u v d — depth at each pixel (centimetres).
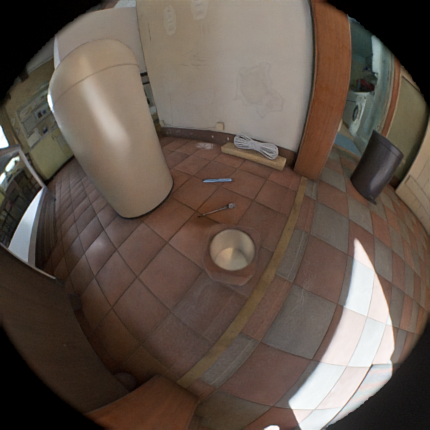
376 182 38.0
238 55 34.9
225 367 21.0
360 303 22.3
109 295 34.1
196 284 37.0
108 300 32.9
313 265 35.7
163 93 75.0
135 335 26.5
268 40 21.8
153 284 37.3
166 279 38.2
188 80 58.8
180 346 25.5
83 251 45.1
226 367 21.0
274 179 61.2
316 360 16.3
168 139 104.5
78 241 48.7
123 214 51.4
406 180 30.9
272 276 35.9
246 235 31.1
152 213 54.8
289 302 30.5
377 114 38.7
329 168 66.5
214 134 83.1
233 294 34.5
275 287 34.0
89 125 21.1
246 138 68.5
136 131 32.9
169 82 64.7
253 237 29.9
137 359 21.1
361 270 29.3
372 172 38.4
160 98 80.3
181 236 47.2
